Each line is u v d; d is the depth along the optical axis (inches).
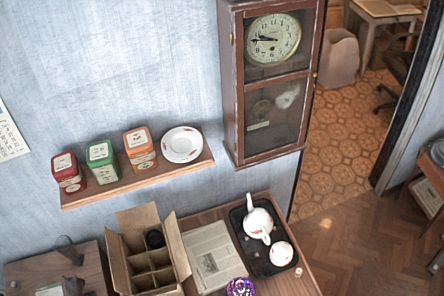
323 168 103.51
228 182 61.22
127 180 43.67
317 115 117.73
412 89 68.84
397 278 78.86
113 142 45.36
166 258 54.68
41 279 53.52
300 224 92.27
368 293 77.57
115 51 35.83
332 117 116.82
